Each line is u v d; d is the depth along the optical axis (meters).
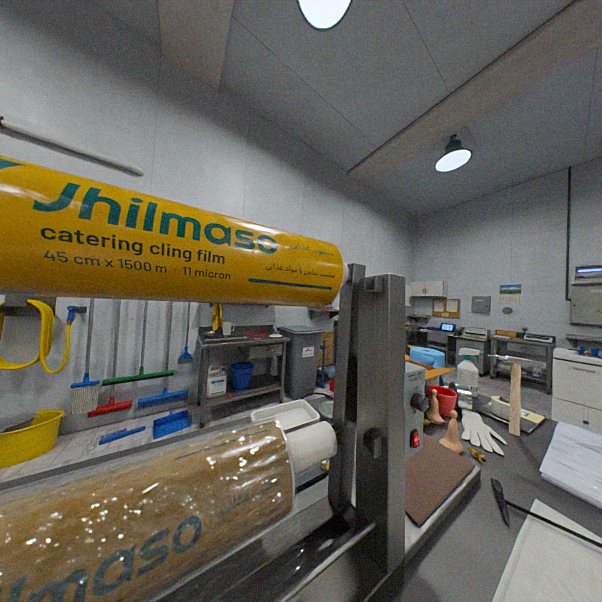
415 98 2.312
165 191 2.004
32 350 1.516
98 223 0.162
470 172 3.496
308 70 2.091
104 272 0.173
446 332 4.385
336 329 3.457
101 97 1.719
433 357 1.080
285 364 2.518
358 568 0.288
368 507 0.317
